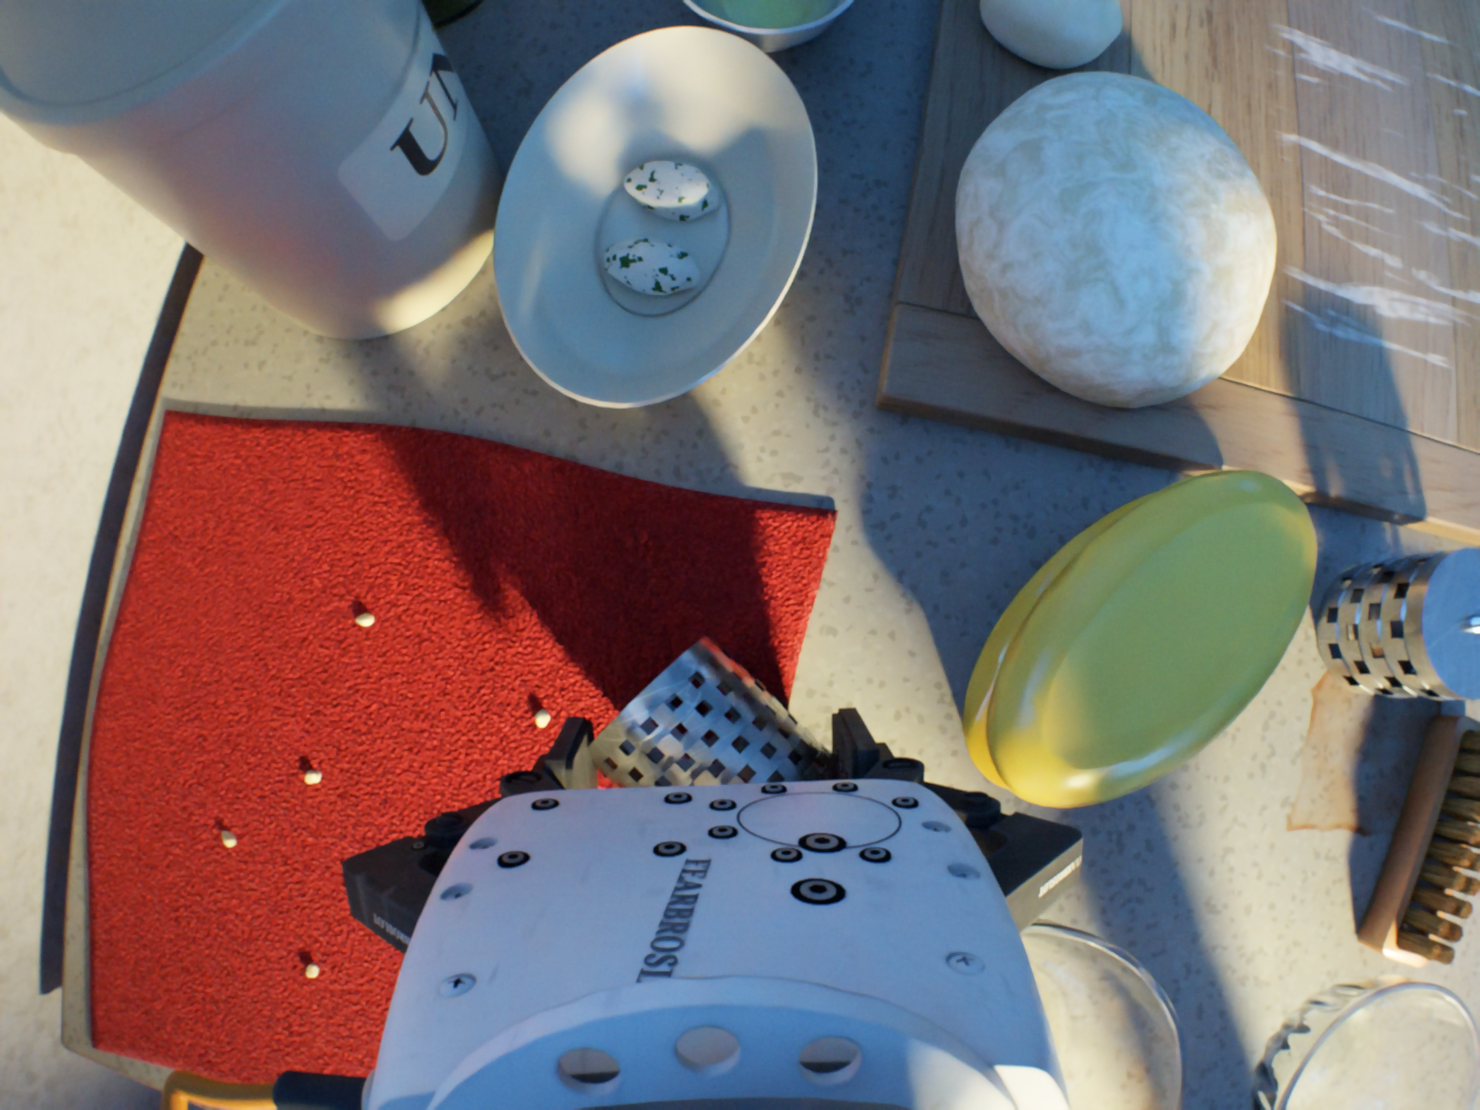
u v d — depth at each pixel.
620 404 0.248
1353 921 0.275
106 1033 0.235
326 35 0.158
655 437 0.283
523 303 0.259
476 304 0.285
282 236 0.202
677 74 0.280
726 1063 0.075
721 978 0.077
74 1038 0.235
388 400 0.278
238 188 0.175
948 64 0.292
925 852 0.136
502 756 0.263
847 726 0.226
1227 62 0.303
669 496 0.278
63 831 0.265
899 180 0.302
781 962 0.099
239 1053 0.239
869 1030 0.075
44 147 0.207
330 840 0.254
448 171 0.235
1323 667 0.287
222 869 0.249
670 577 0.274
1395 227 0.298
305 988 0.245
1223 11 0.307
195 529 0.265
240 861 0.250
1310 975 0.271
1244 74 0.303
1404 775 0.284
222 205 0.179
